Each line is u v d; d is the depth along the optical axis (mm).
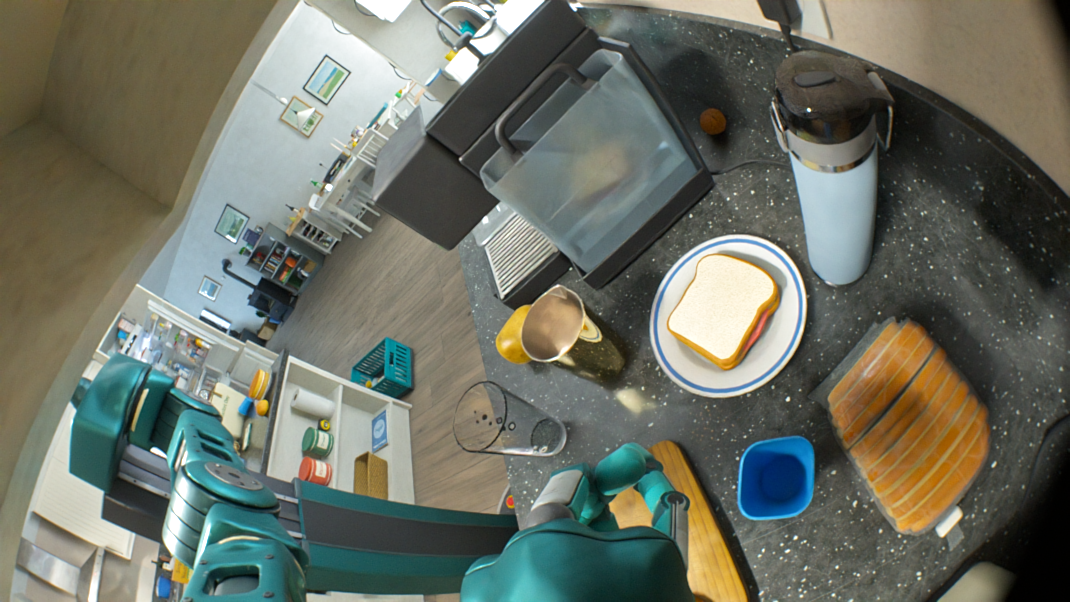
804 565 153
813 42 201
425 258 3261
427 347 2532
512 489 470
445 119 439
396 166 474
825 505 172
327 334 4331
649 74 353
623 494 337
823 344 253
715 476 283
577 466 163
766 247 341
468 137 456
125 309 3057
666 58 520
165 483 451
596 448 414
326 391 2088
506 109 442
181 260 6209
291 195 5821
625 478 151
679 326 372
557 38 392
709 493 277
